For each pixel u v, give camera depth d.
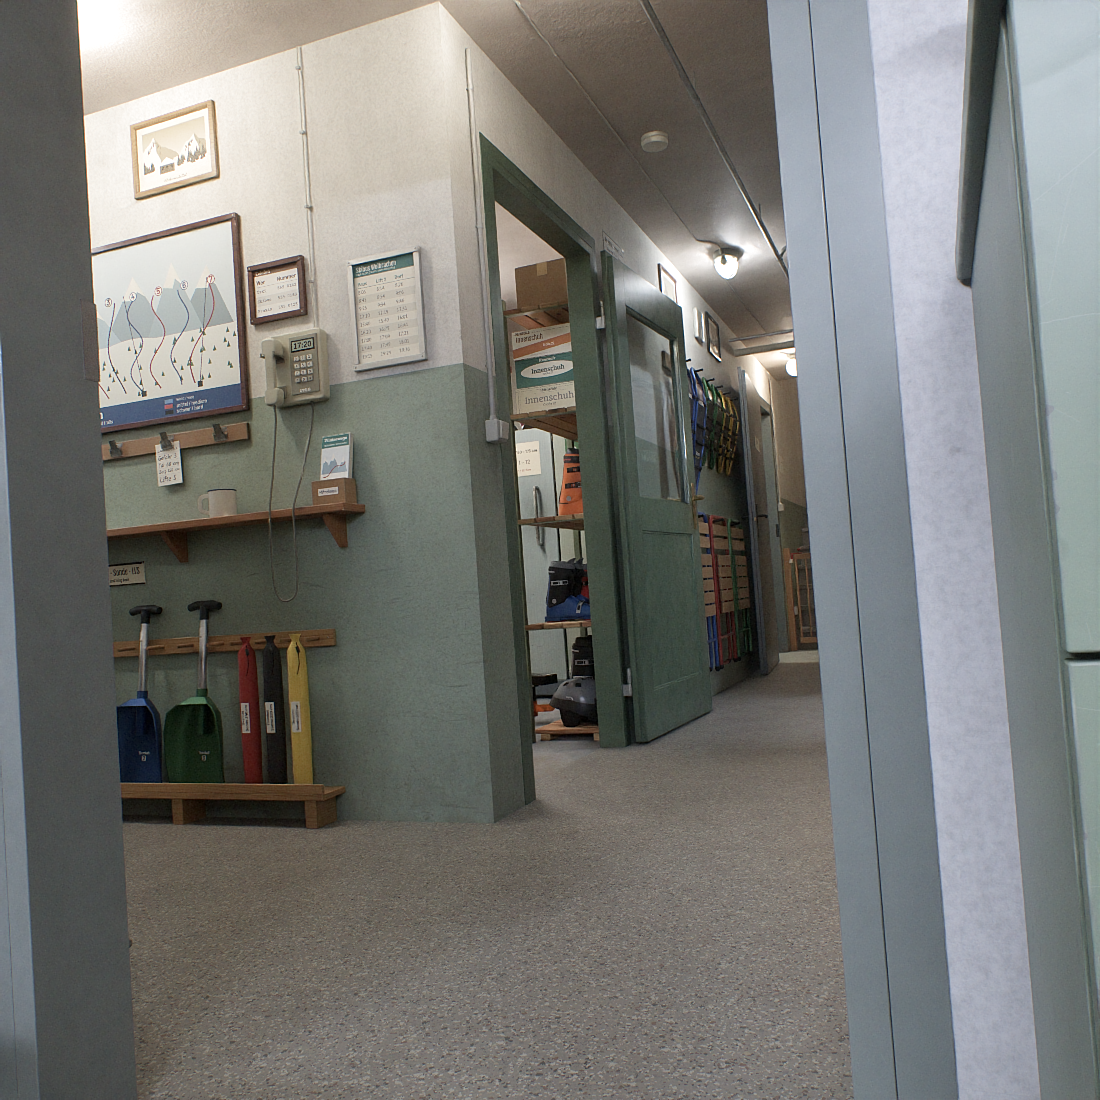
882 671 0.799
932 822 0.784
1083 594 0.368
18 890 1.151
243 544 3.055
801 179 0.824
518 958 1.707
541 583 5.840
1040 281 0.374
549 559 5.822
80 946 1.207
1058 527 0.371
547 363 4.219
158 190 3.170
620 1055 1.327
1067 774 0.388
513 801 2.863
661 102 3.495
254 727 2.938
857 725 0.805
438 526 2.803
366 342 2.883
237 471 3.066
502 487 2.965
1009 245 0.441
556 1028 1.423
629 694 3.883
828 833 2.381
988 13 0.401
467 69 2.937
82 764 1.231
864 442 0.805
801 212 0.824
